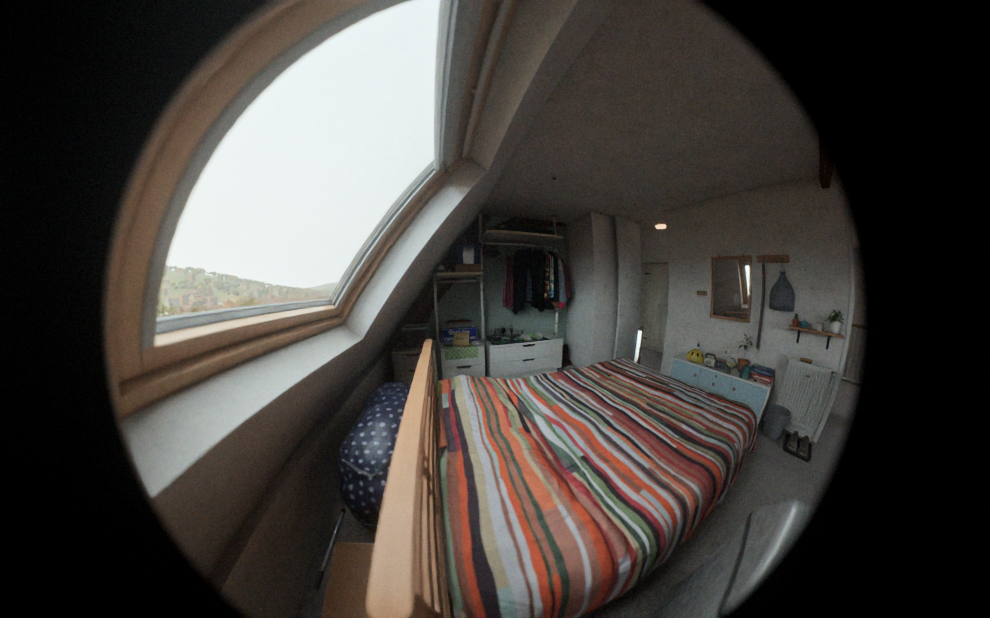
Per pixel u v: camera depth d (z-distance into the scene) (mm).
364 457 647
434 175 940
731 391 1075
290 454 634
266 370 393
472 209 1810
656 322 3399
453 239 2167
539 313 3243
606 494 513
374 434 753
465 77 410
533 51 323
